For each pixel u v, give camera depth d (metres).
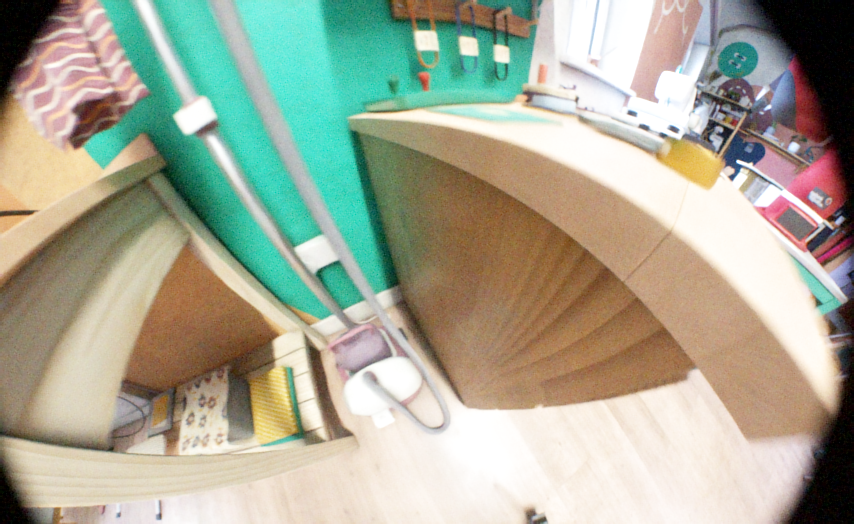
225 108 0.194
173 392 0.491
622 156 0.062
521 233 0.107
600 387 0.079
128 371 0.356
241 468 0.163
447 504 0.412
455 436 0.556
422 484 0.466
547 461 0.431
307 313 0.714
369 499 0.443
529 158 0.066
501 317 0.171
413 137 0.143
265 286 0.534
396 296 0.877
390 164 0.260
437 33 0.230
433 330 0.534
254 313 0.580
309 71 0.221
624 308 0.057
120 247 0.107
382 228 0.597
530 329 0.135
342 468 0.516
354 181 0.447
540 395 0.147
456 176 0.139
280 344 0.620
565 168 0.053
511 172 0.079
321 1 0.126
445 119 0.117
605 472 0.333
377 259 0.684
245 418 0.418
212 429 0.338
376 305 0.399
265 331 0.668
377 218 0.562
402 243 0.423
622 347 0.062
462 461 0.498
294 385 0.518
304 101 0.261
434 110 0.153
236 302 0.510
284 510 0.397
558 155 0.056
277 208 0.399
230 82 0.166
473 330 0.253
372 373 0.464
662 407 0.369
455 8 0.179
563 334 0.102
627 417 0.416
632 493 0.241
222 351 0.614
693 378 0.355
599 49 0.396
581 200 0.054
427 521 0.381
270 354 0.599
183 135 0.176
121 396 0.377
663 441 0.293
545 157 0.058
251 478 0.165
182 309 0.402
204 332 0.506
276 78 0.204
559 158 0.054
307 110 0.278
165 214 0.197
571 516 0.282
